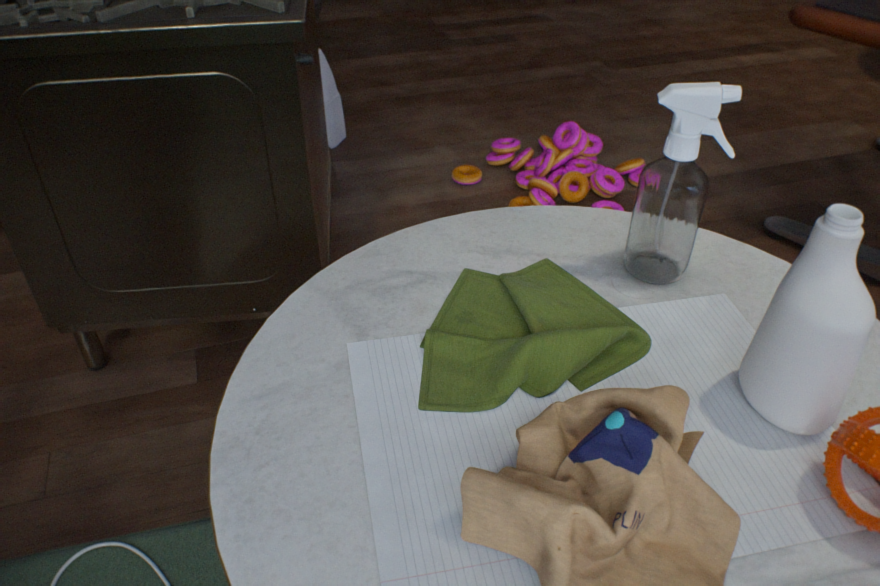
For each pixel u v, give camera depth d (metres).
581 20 3.865
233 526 0.550
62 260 1.496
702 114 0.680
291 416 0.640
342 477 0.587
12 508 1.425
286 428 0.629
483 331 0.727
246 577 0.517
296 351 0.707
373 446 0.612
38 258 1.485
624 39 3.624
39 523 1.398
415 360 0.696
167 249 1.509
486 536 0.526
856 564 0.521
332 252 2.134
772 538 0.539
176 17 1.239
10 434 1.578
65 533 1.381
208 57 1.267
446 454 0.605
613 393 0.585
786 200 2.370
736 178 2.488
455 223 0.890
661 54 3.455
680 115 0.687
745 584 0.510
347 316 0.749
